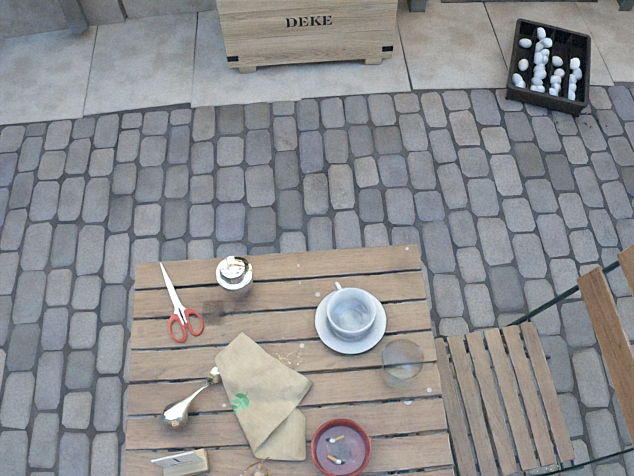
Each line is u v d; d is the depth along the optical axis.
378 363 1.125
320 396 1.098
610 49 2.504
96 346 1.915
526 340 1.393
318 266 1.227
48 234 2.121
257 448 1.043
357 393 1.099
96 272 2.046
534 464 1.253
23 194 2.208
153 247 2.080
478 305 1.941
